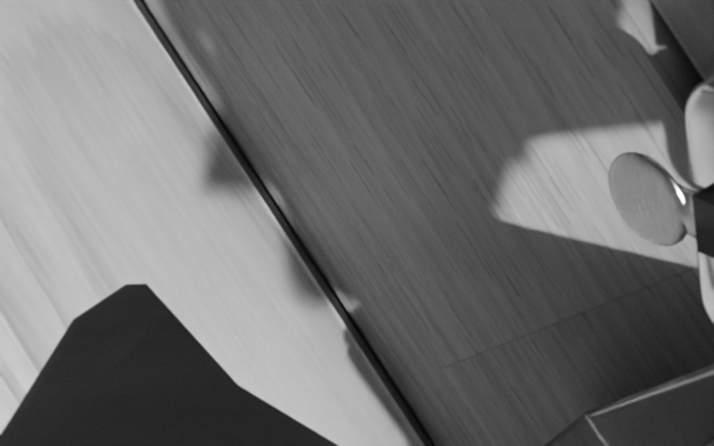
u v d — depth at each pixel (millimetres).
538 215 239
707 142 153
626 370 242
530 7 213
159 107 308
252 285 305
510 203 244
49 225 291
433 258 274
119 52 307
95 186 297
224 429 57
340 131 277
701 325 220
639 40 199
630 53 201
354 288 308
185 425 58
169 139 307
